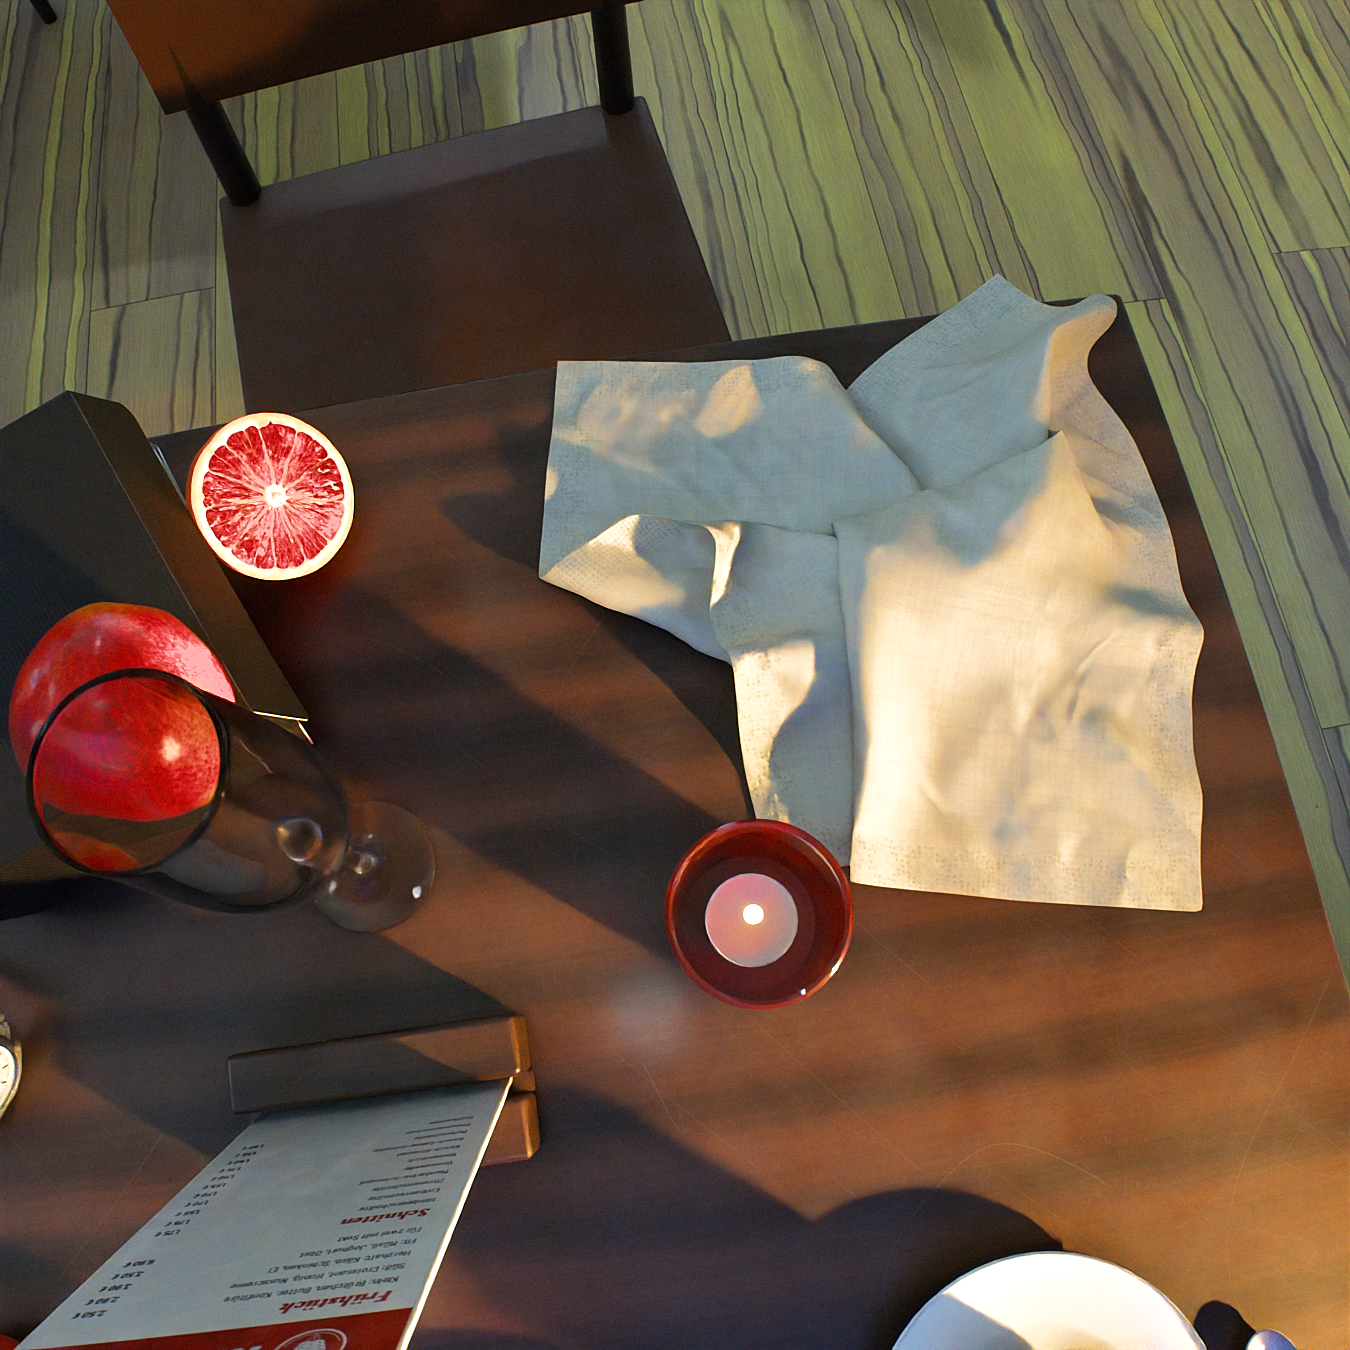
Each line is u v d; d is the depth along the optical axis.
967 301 0.526
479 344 0.854
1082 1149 0.410
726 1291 0.397
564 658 0.474
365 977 0.434
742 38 1.547
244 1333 0.229
